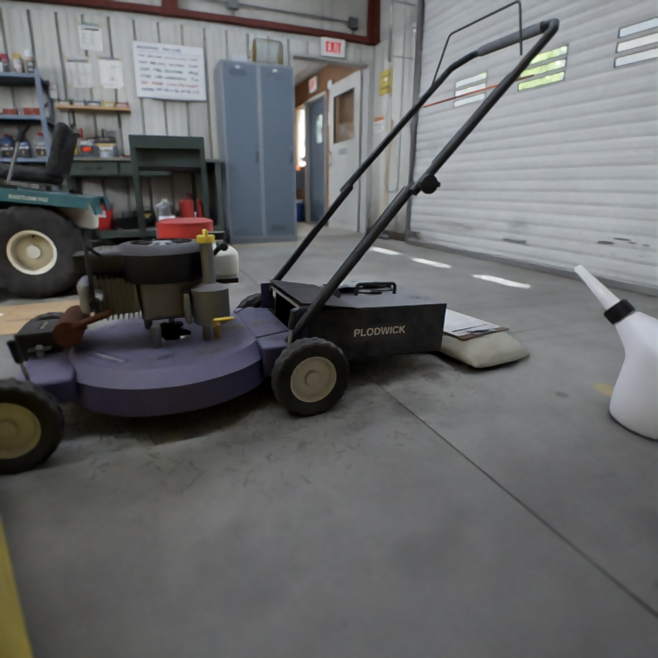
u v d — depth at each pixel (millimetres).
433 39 3866
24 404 778
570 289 2468
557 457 881
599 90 2491
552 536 673
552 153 2860
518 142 3114
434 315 1267
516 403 1113
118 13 3857
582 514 719
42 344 1003
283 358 980
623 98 2369
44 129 3566
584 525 694
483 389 1193
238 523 703
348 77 5384
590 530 683
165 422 1012
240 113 4155
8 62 3383
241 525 698
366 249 1057
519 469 843
